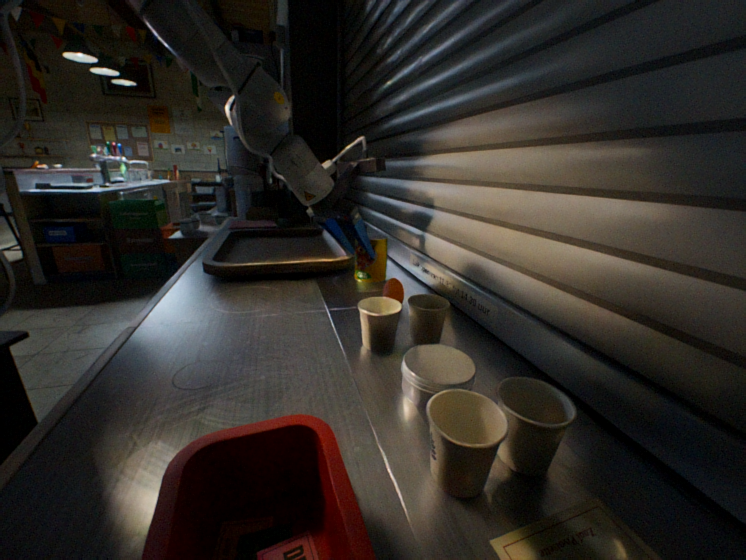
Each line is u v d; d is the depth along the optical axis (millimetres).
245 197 1658
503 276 470
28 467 260
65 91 6851
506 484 263
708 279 245
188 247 1621
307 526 223
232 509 232
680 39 248
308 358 432
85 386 361
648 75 272
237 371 399
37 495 238
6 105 6636
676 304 262
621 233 303
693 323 253
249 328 507
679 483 266
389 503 245
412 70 719
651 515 240
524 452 263
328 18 1297
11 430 531
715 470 240
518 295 442
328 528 211
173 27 396
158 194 4484
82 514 227
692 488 258
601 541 221
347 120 1374
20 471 256
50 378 1747
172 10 387
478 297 526
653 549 217
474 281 549
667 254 268
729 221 228
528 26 392
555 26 357
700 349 253
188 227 1627
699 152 242
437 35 612
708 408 246
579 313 352
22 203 2867
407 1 726
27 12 5034
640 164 282
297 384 379
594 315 335
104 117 7189
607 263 319
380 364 424
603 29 305
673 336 270
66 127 7045
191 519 202
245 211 1681
